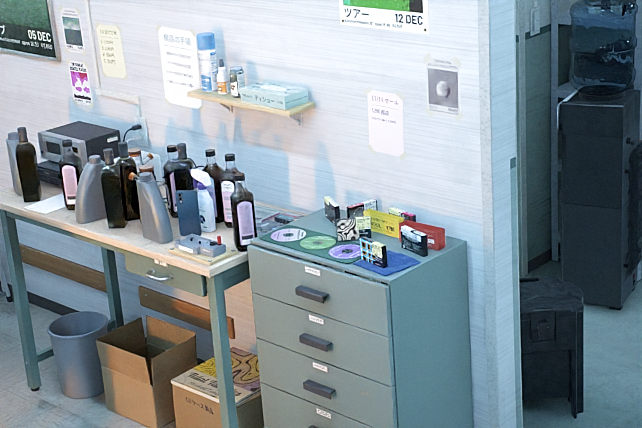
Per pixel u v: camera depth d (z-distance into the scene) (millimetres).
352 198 4170
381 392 3742
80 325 5052
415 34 3768
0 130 5612
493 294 3852
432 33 3721
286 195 4399
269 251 3922
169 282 4133
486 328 3915
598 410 4588
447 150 3816
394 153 3972
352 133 4078
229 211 4221
